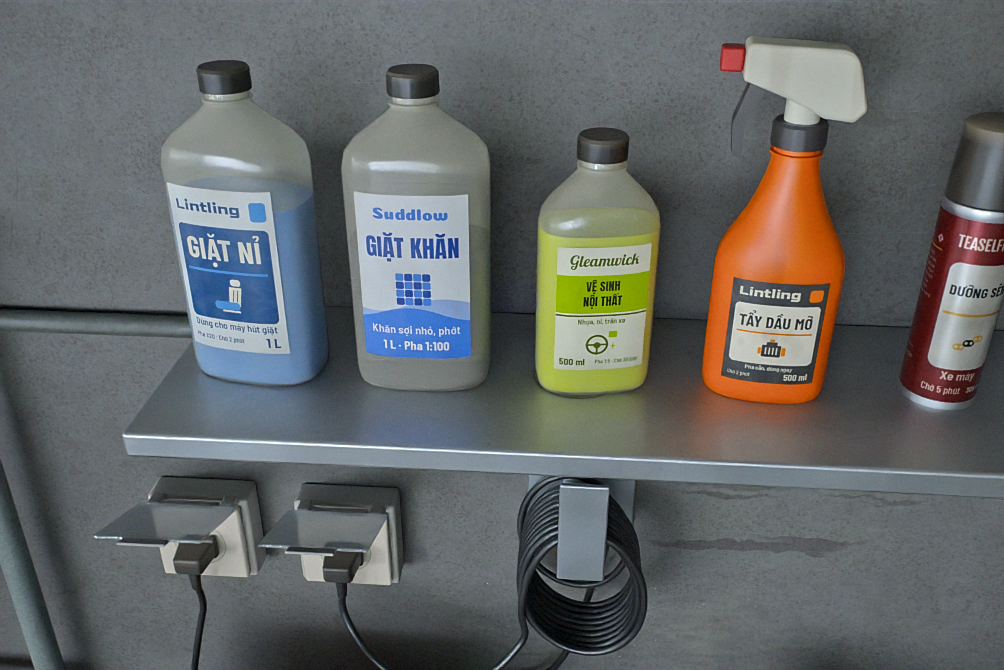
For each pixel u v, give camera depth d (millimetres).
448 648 1001
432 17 690
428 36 697
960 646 940
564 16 683
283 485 913
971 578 898
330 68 715
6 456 923
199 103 736
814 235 619
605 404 676
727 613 945
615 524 812
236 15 701
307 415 664
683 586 933
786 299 634
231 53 715
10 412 897
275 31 705
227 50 714
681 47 686
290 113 734
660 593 939
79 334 848
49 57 729
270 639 1016
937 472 607
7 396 888
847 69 574
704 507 884
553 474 632
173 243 797
